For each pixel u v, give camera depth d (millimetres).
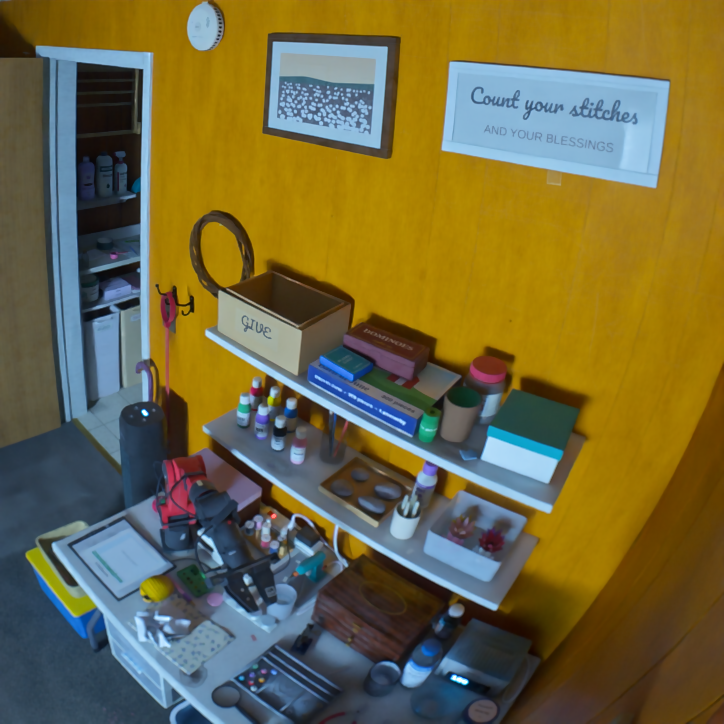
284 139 1293
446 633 819
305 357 1036
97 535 1193
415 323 1037
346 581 943
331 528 1204
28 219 2352
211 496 867
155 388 1800
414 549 816
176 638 875
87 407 2767
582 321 782
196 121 1540
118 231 3182
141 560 1120
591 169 762
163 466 1083
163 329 1730
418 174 1030
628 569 542
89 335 2769
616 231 746
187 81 1563
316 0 1201
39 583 1520
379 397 880
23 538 1747
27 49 2492
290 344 1035
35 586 1500
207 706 678
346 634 851
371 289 1119
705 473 416
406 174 1050
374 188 1108
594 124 760
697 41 639
